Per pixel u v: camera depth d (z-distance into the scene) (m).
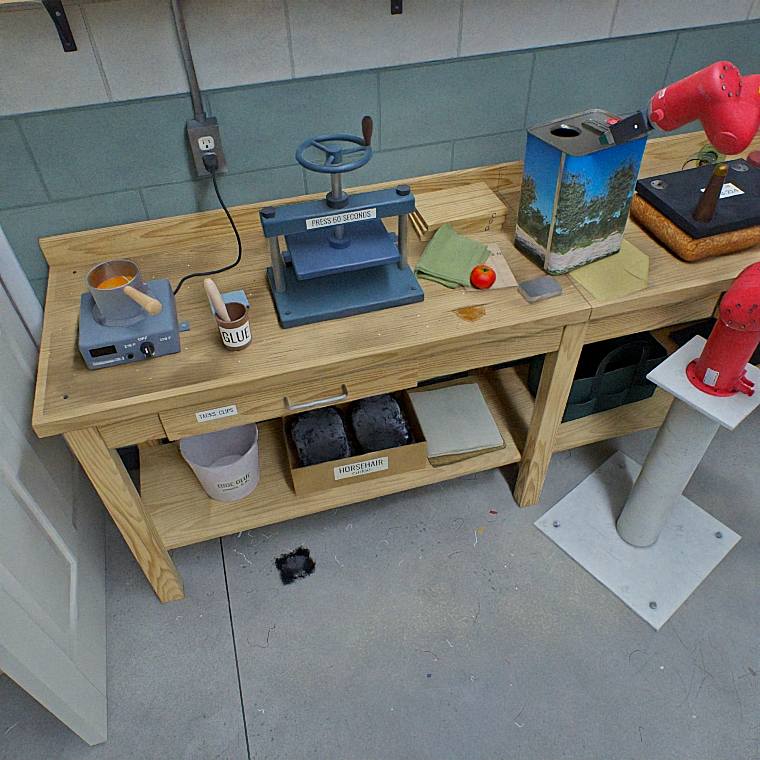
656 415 2.099
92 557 1.866
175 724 1.666
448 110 1.652
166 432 1.391
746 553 1.972
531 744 1.619
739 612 1.844
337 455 1.872
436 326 1.424
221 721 1.669
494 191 1.818
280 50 1.442
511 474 2.191
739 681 1.714
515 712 1.671
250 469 1.835
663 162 1.915
